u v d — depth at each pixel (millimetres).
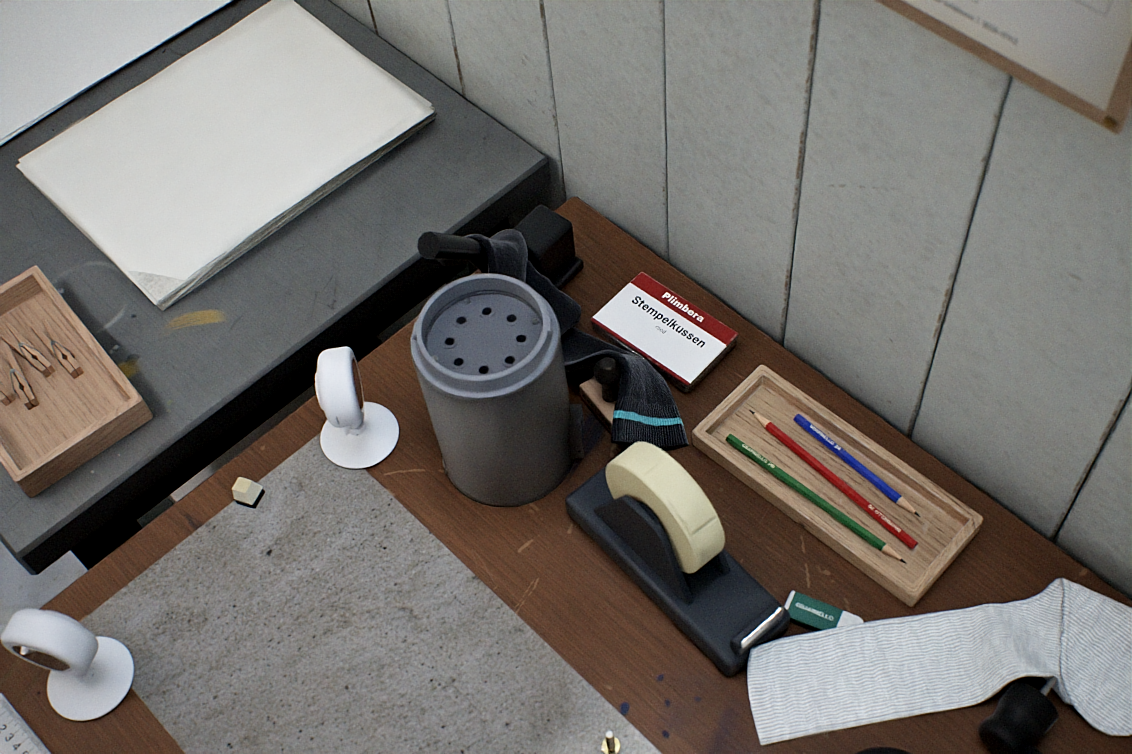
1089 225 794
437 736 949
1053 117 761
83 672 927
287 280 1198
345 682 976
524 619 996
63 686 981
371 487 1069
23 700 986
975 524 995
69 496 1083
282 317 1174
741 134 1008
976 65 780
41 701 984
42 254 1235
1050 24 714
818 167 961
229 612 1014
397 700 966
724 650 943
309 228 1231
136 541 1056
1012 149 802
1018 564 996
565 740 941
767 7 889
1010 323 911
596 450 1076
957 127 825
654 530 919
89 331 1142
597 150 1196
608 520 995
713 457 1059
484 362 943
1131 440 894
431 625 997
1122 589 1017
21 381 1134
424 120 1293
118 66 1366
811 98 917
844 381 1130
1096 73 712
